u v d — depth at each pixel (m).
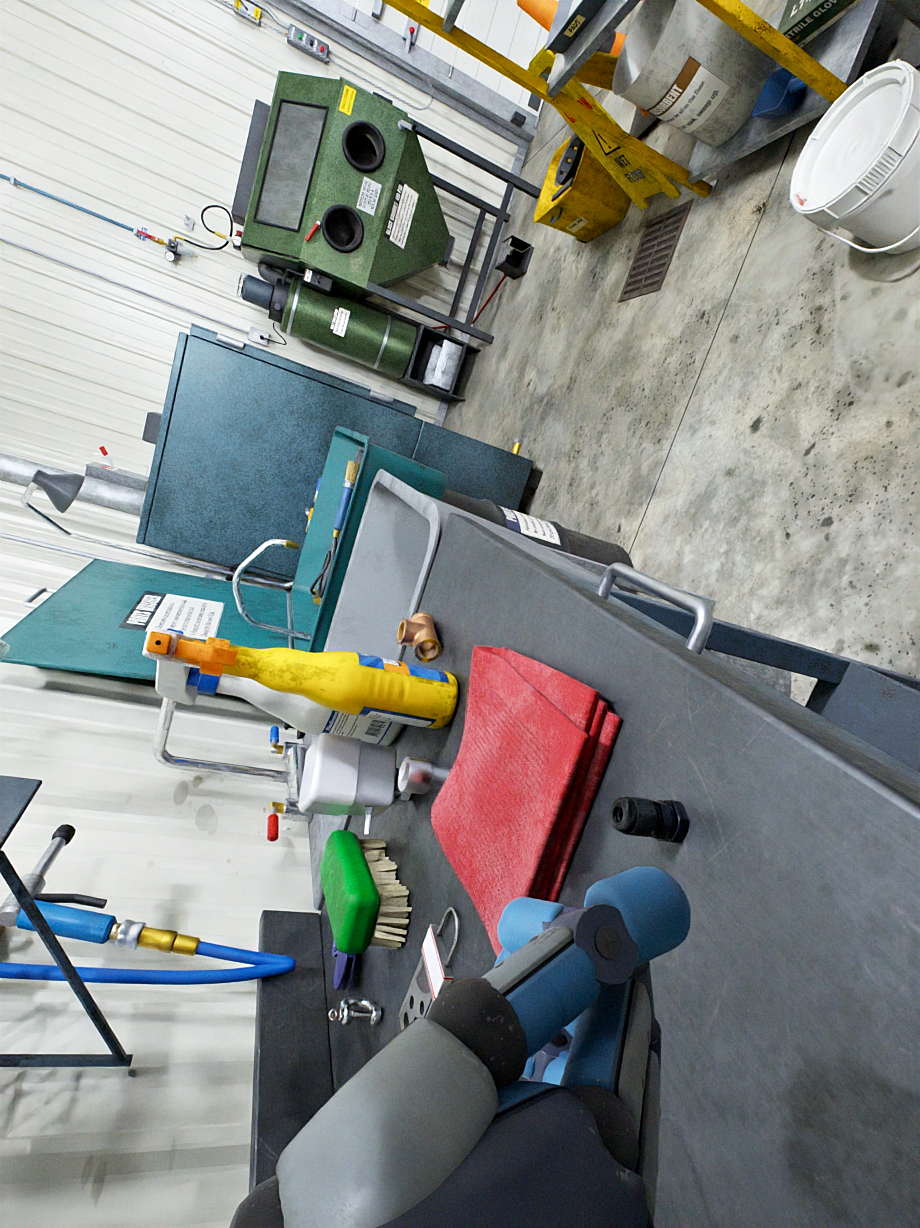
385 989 0.594
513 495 2.723
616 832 0.337
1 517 2.344
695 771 0.295
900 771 0.330
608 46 2.390
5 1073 0.640
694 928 0.274
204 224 3.728
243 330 4.057
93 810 1.018
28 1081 0.640
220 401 2.288
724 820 0.273
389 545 1.359
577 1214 0.089
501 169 3.632
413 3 1.666
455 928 0.476
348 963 0.685
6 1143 0.574
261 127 3.524
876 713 0.902
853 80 1.458
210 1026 0.761
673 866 0.294
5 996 0.712
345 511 1.953
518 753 0.417
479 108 4.008
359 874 0.595
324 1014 0.742
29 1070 0.650
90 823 1.001
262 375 2.301
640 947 0.124
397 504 1.336
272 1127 0.608
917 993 0.190
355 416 2.437
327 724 0.707
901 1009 0.193
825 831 0.229
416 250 3.753
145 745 1.245
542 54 2.013
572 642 0.425
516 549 0.581
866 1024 0.202
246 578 2.203
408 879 0.604
